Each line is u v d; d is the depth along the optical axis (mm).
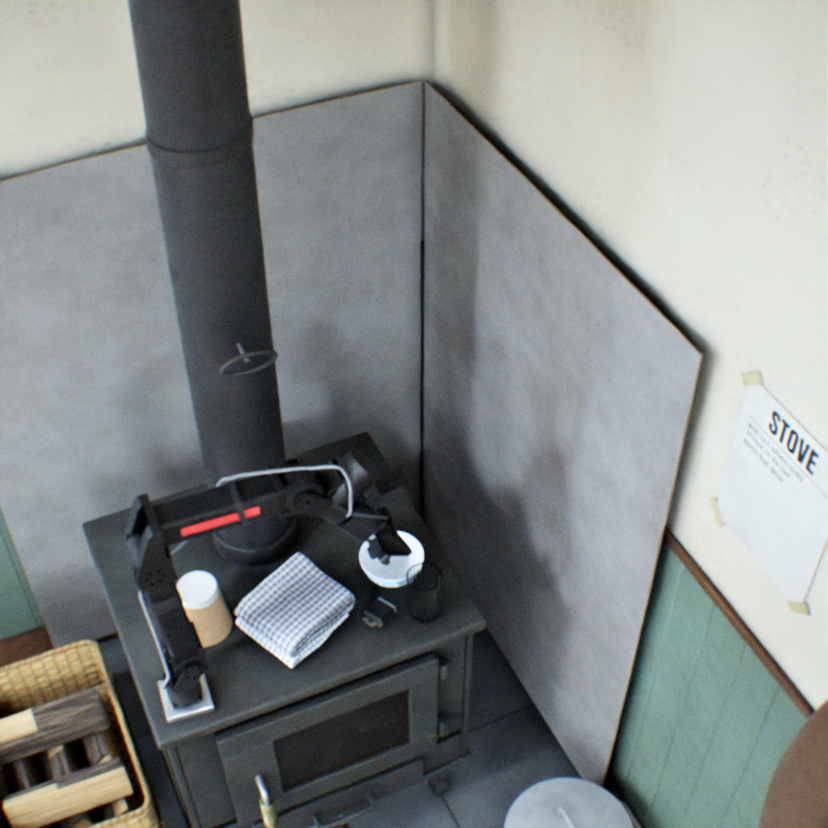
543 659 2551
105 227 2114
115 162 2039
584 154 1813
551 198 1960
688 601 1922
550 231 1926
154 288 2250
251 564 2180
